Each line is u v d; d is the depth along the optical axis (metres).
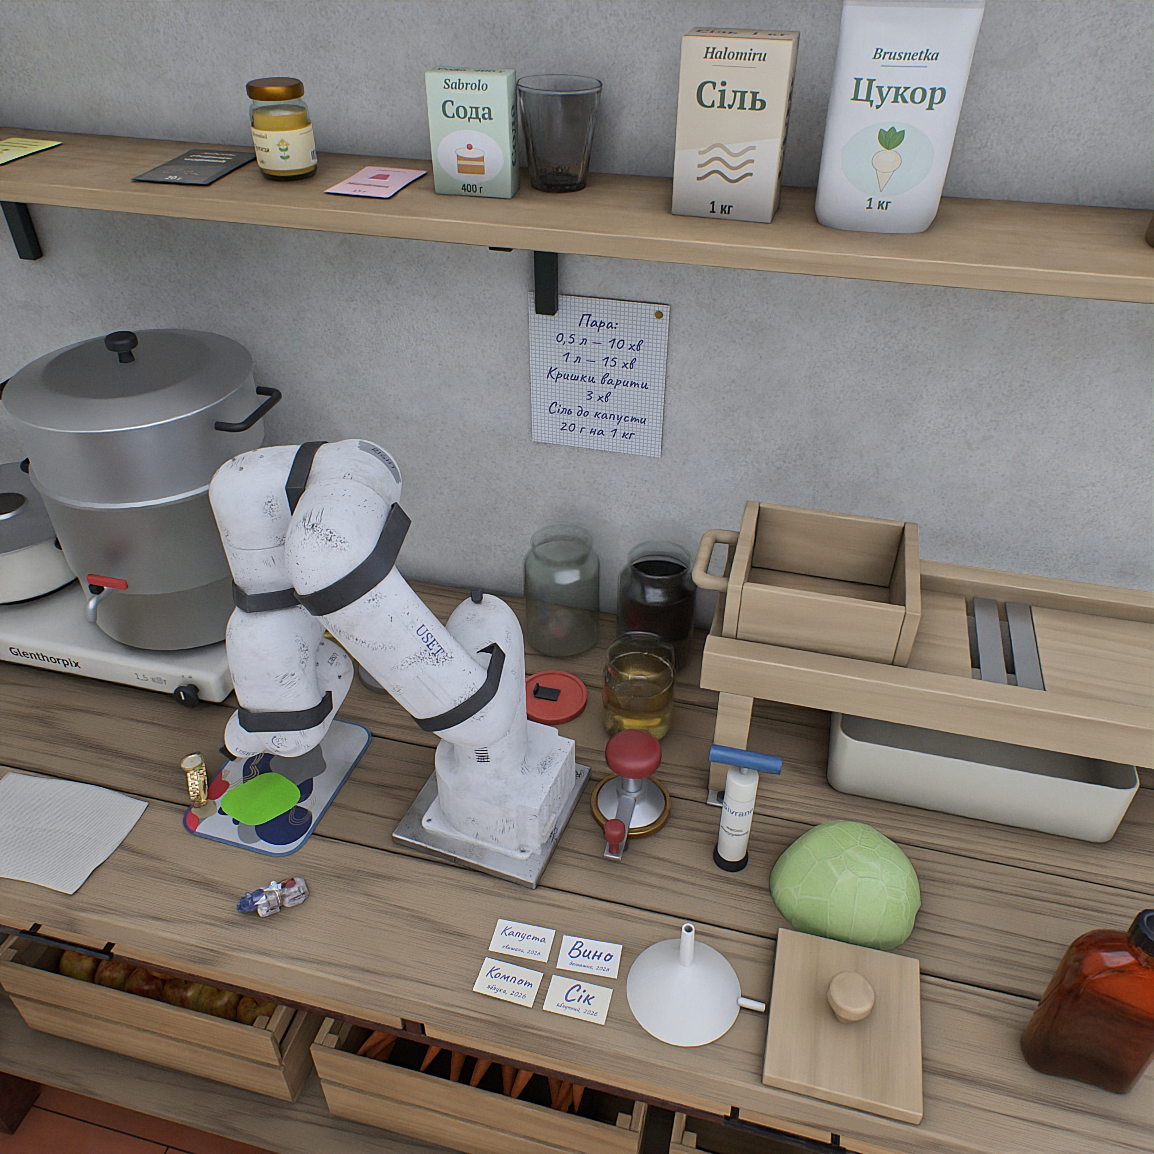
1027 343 1.043
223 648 1.243
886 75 0.812
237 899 1.020
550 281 1.118
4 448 1.535
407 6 1.005
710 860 1.058
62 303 1.340
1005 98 0.918
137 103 1.142
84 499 1.077
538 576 1.409
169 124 1.147
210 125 1.135
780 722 1.224
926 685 0.971
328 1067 1.358
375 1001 0.955
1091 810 1.048
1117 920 1.002
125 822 1.098
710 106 0.865
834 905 0.960
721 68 0.845
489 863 1.039
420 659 0.798
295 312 1.253
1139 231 0.887
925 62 0.804
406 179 1.012
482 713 0.842
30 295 1.346
